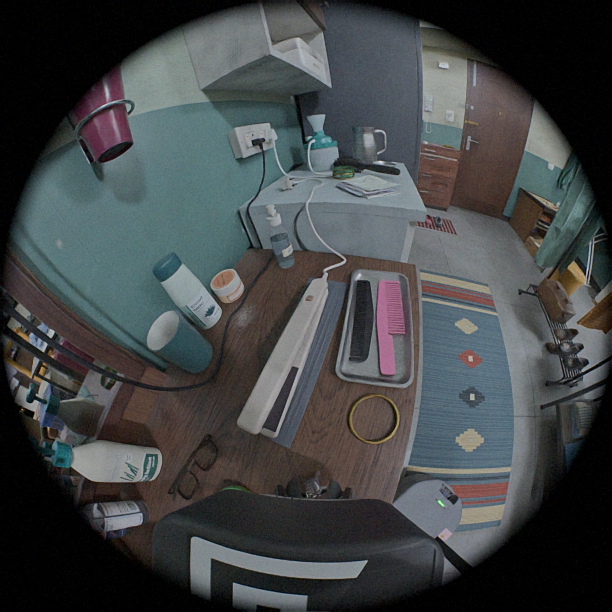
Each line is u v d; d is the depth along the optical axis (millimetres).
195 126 234
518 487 297
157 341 249
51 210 76
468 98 806
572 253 501
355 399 230
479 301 1049
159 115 158
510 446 462
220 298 371
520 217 1363
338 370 247
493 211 1717
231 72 165
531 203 1092
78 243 129
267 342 308
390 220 331
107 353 168
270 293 378
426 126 1327
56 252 99
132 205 194
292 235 449
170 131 195
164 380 282
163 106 154
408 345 254
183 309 287
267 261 448
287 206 384
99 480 81
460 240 1510
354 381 233
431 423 700
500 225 1642
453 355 881
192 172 280
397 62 259
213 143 295
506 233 1519
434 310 1089
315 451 195
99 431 136
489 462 466
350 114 498
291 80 282
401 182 400
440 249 1457
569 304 529
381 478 159
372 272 352
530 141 700
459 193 1824
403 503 412
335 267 395
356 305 319
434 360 895
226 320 353
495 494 342
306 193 401
